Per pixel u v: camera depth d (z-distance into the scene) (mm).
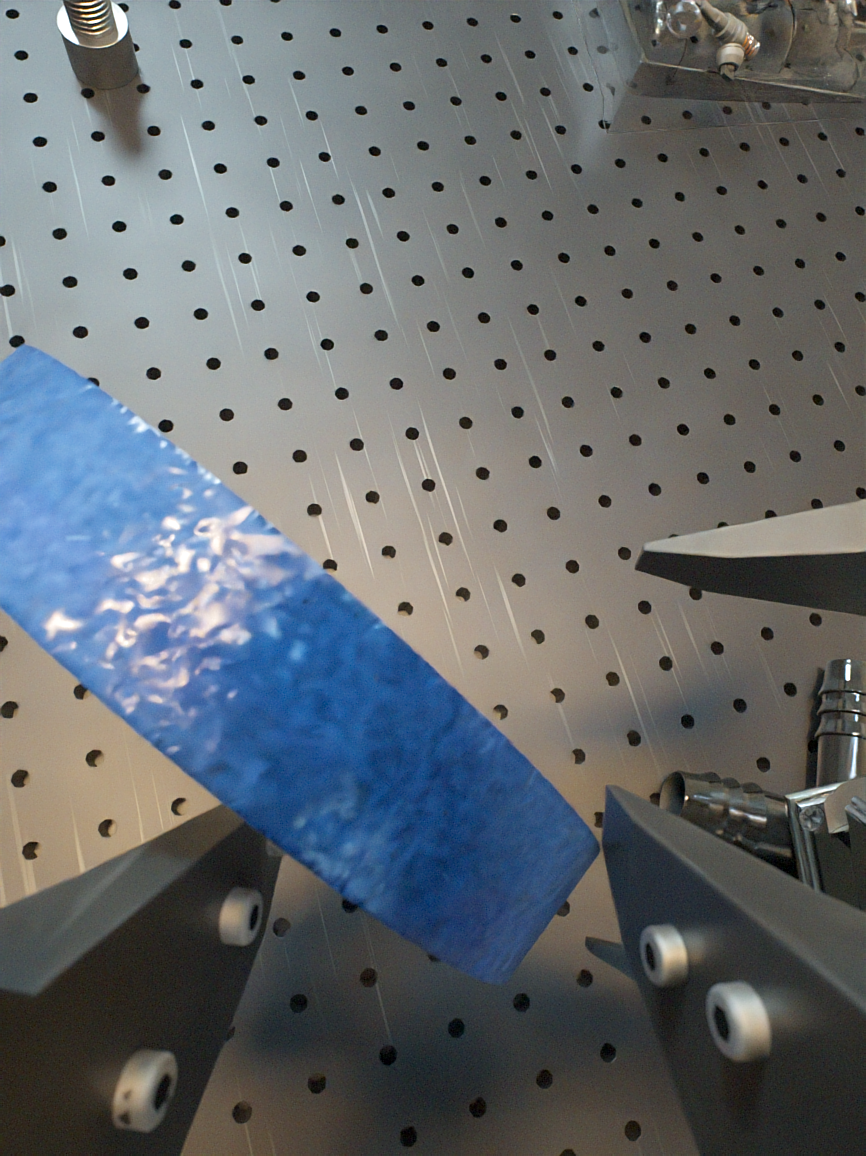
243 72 365
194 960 78
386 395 327
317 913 265
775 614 325
